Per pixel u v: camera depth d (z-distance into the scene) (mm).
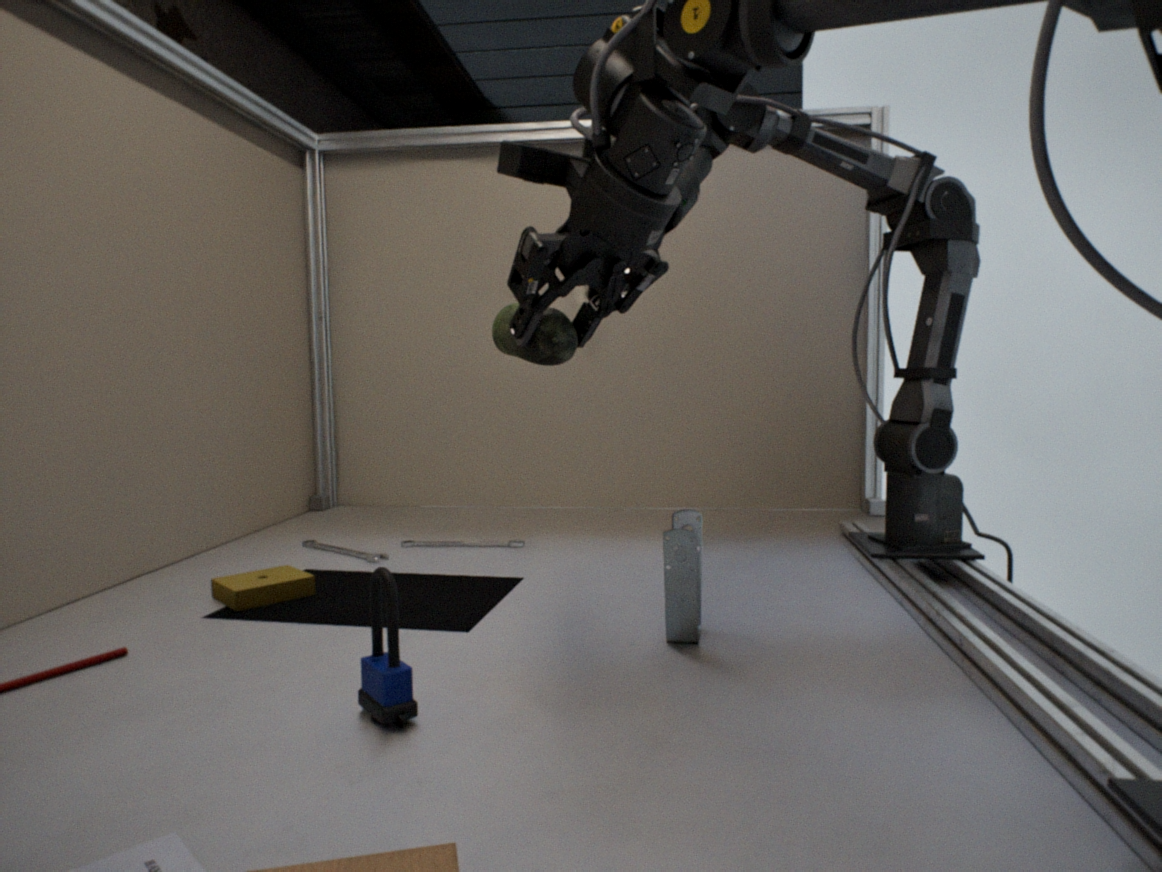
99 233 950
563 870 409
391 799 479
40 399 861
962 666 667
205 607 879
